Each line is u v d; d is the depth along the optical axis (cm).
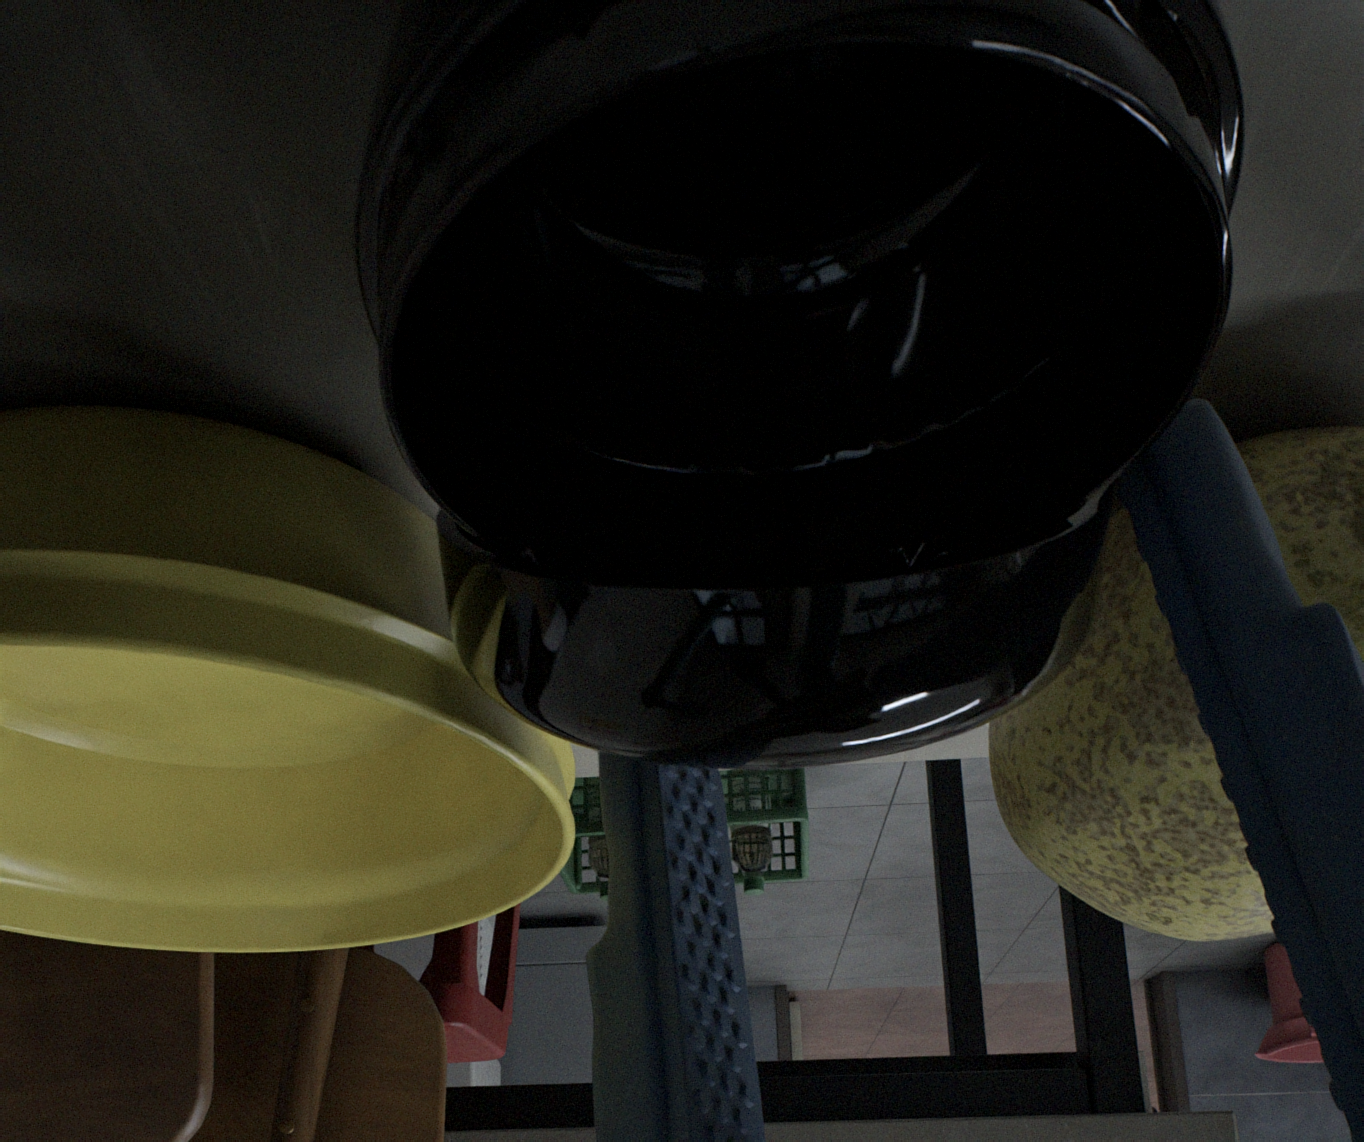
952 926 174.8
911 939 315.2
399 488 22.0
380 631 18.4
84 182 16.1
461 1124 116.2
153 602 17.0
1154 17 10.3
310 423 20.4
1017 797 22.3
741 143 15.3
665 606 13.9
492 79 10.4
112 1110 54.9
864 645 13.9
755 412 17.1
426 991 93.8
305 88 14.9
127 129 15.4
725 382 17.1
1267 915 20.8
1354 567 17.7
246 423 20.4
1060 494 14.8
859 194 16.0
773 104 14.8
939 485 16.1
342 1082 90.3
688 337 17.0
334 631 18.0
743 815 200.1
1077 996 114.7
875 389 16.7
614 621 14.2
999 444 15.6
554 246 16.1
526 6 10.3
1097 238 14.4
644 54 9.6
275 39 14.3
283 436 20.7
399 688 18.3
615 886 18.2
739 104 14.8
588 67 9.8
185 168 15.9
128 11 14.0
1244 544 14.0
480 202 15.1
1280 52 14.6
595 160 15.4
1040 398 15.2
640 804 18.5
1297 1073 337.0
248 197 16.3
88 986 55.8
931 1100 112.9
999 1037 422.4
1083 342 14.7
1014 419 15.5
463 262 15.1
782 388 17.1
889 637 13.9
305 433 20.6
